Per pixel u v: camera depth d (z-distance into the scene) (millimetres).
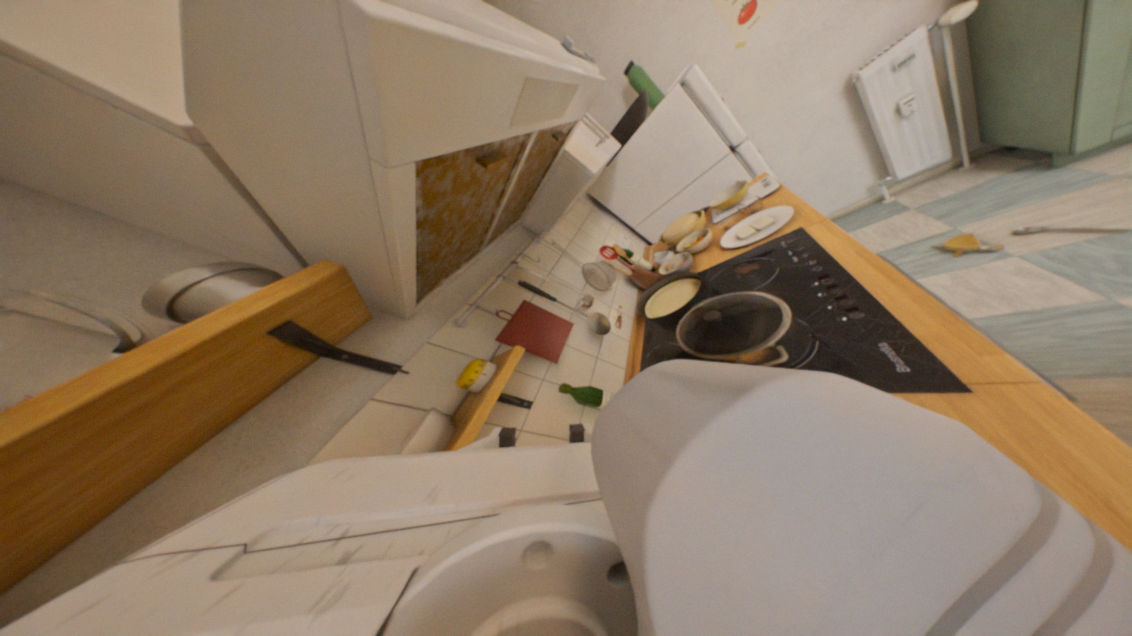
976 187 1000
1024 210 851
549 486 73
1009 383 245
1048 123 784
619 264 1050
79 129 172
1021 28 687
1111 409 545
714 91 750
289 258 300
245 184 188
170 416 196
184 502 241
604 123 1244
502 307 577
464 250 450
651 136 890
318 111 124
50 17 141
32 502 152
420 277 342
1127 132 722
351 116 123
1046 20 638
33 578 191
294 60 106
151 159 186
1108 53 615
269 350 242
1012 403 235
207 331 176
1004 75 795
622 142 1006
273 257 308
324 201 187
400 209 186
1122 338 585
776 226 639
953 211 1008
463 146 198
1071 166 833
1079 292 668
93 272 274
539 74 219
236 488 262
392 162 146
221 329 181
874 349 336
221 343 188
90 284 269
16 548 165
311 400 325
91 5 156
